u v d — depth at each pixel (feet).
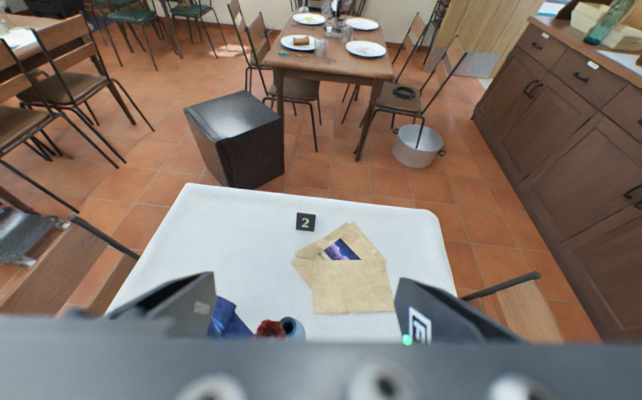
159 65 9.527
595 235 4.222
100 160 5.990
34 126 4.365
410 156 6.376
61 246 1.659
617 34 4.590
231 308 1.708
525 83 6.140
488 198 6.068
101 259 4.396
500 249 5.123
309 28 5.973
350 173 6.308
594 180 4.340
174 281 0.259
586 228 4.377
